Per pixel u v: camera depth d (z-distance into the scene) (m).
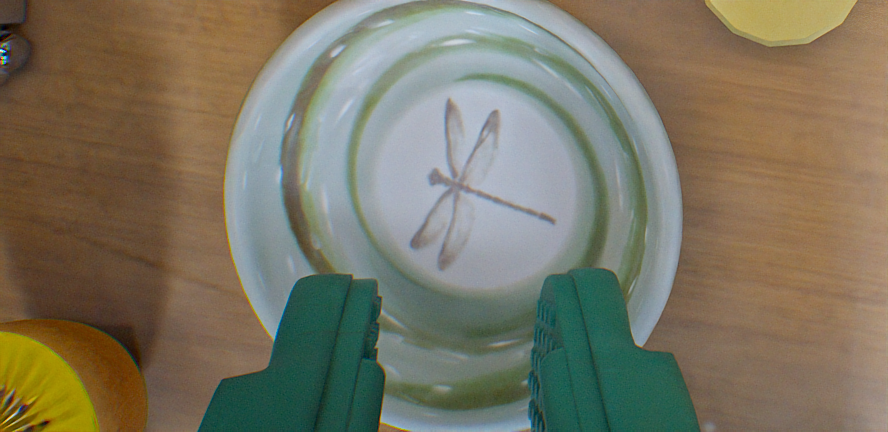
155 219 0.198
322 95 0.176
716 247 0.187
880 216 0.183
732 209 0.186
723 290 0.187
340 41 0.170
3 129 0.199
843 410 0.187
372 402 0.092
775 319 0.187
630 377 0.101
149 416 0.202
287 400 0.088
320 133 0.179
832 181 0.183
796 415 0.188
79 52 0.196
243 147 0.169
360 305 0.108
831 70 0.181
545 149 0.179
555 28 0.161
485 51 0.176
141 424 0.185
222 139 0.195
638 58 0.185
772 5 0.156
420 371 0.178
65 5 0.195
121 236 0.199
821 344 0.186
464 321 0.182
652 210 0.167
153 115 0.196
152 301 0.199
